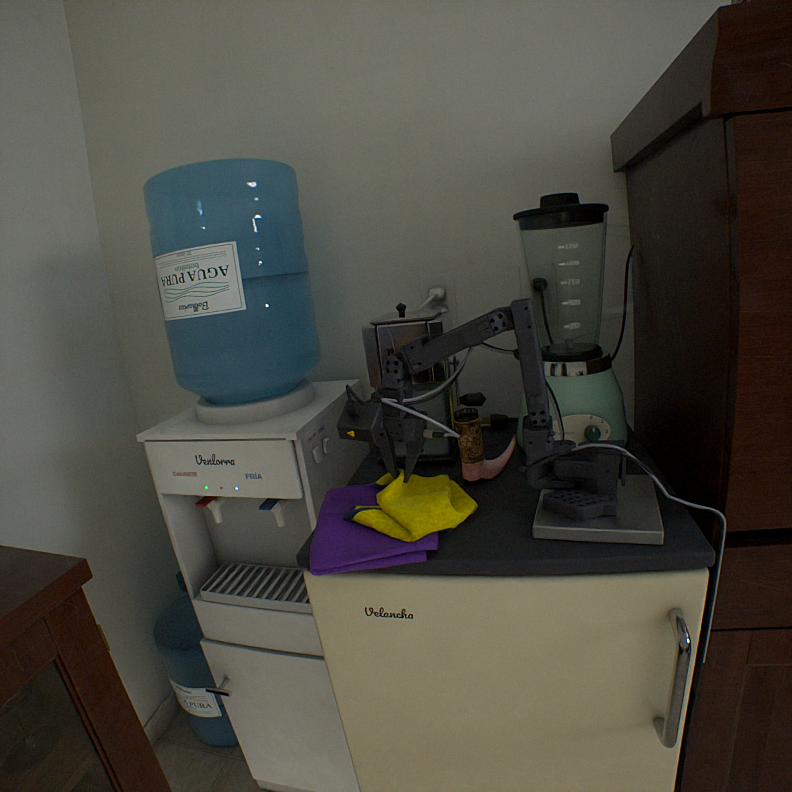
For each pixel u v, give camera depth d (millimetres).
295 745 870
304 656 794
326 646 574
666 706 454
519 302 506
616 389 677
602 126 807
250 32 895
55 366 957
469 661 532
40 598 455
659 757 514
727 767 572
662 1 727
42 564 512
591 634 489
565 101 810
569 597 483
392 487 599
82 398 1027
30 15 887
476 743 568
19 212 873
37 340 914
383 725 594
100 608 1005
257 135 948
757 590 500
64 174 983
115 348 1141
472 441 651
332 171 935
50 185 946
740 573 499
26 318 889
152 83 967
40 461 901
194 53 930
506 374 962
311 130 923
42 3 914
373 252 959
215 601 813
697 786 590
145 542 1183
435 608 522
